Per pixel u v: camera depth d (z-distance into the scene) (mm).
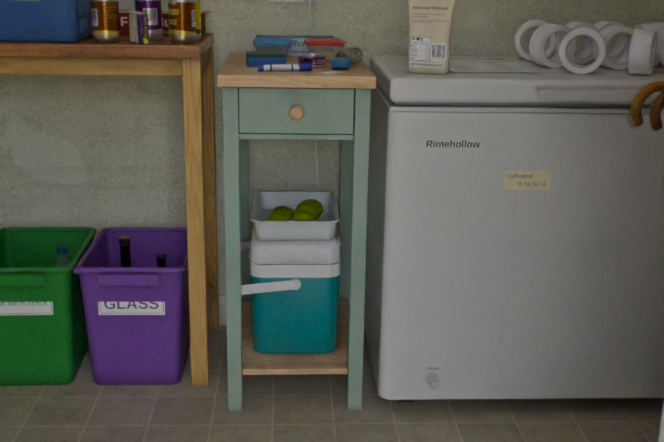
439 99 1988
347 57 2152
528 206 2073
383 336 2161
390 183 2049
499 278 2120
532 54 2228
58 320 2281
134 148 2584
